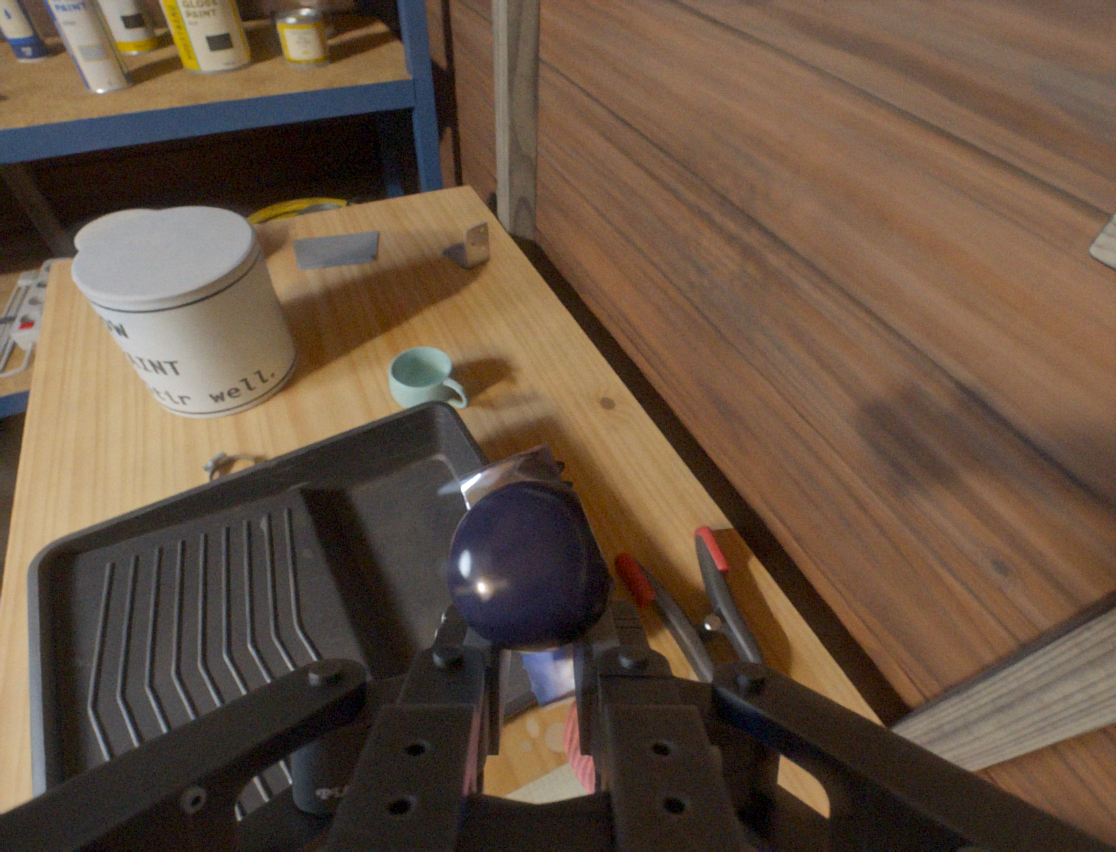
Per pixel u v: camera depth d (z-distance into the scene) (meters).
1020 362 0.313
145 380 0.557
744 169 0.457
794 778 0.405
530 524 0.106
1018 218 0.292
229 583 0.433
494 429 0.604
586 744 0.106
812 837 0.084
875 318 0.395
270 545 0.462
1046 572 0.334
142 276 0.490
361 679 0.089
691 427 0.651
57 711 0.353
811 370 0.459
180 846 0.064
